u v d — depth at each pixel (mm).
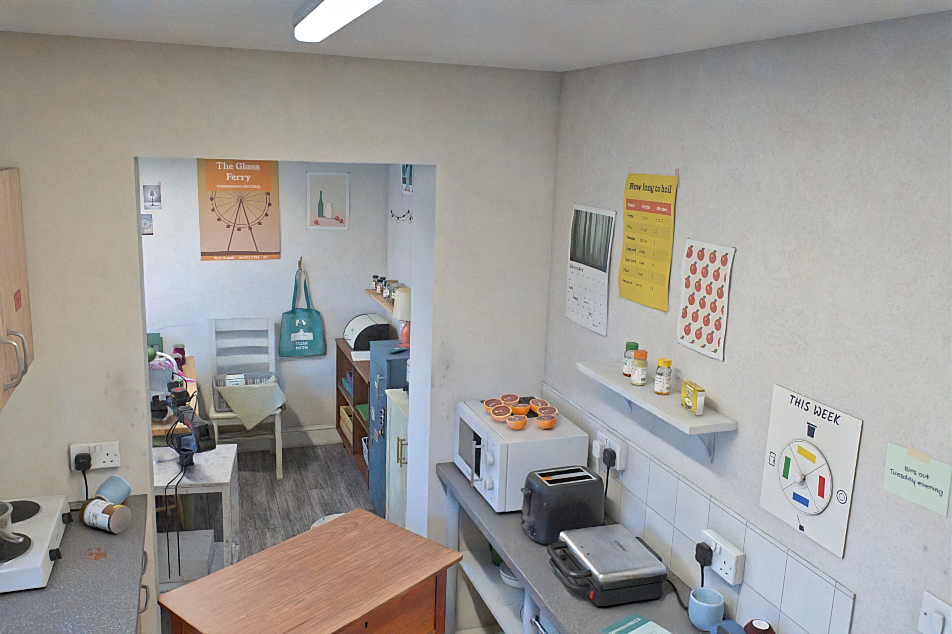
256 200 5157
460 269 2960
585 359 2836
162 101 2500
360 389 5081
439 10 1673
